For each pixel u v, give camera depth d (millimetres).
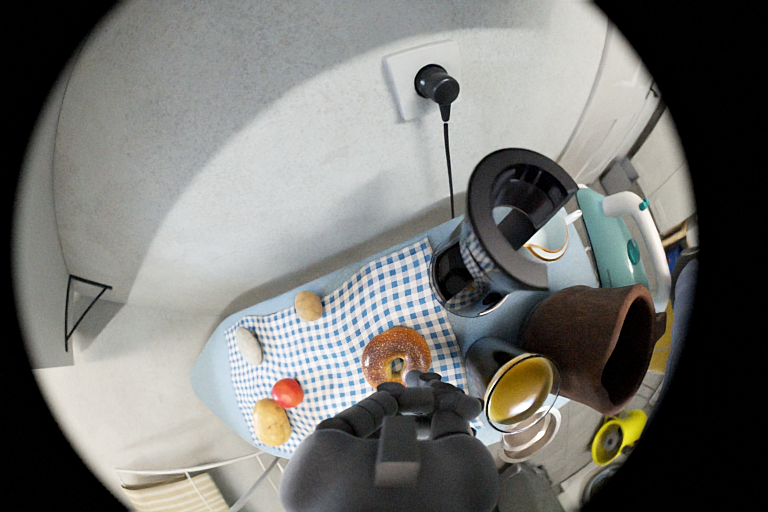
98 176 77
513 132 235
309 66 116
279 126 162
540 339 127
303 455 57
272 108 142
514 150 74
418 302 263
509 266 65
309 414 269
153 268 269
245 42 76
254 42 79
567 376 72
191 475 177
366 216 374
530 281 60
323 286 329
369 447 58
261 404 256
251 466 396
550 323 121
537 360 94
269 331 346
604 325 52
